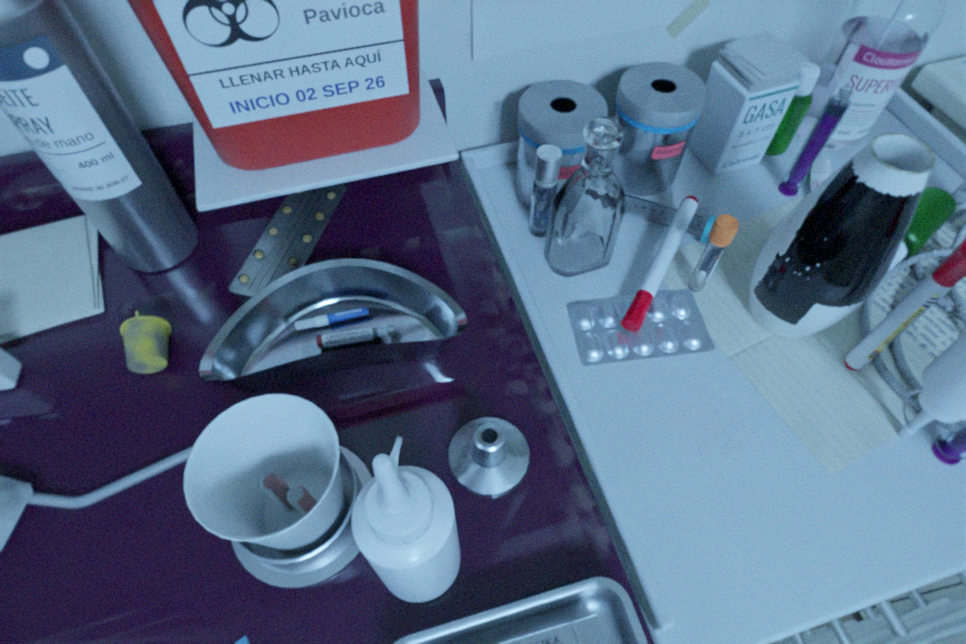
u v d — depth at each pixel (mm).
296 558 290
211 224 457
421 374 383
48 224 446
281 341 396
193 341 397
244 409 286
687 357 448
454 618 303
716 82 516
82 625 301
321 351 391
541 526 329
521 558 319
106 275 429
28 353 391
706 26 540
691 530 376
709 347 452
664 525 378
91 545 323
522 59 511
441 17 459
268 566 301
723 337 457
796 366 443
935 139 574
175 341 397
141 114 451
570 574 315
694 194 547
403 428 362
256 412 292
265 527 323
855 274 378
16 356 390
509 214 532
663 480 394
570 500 337
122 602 307
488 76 515
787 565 364
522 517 331
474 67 503
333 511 295
